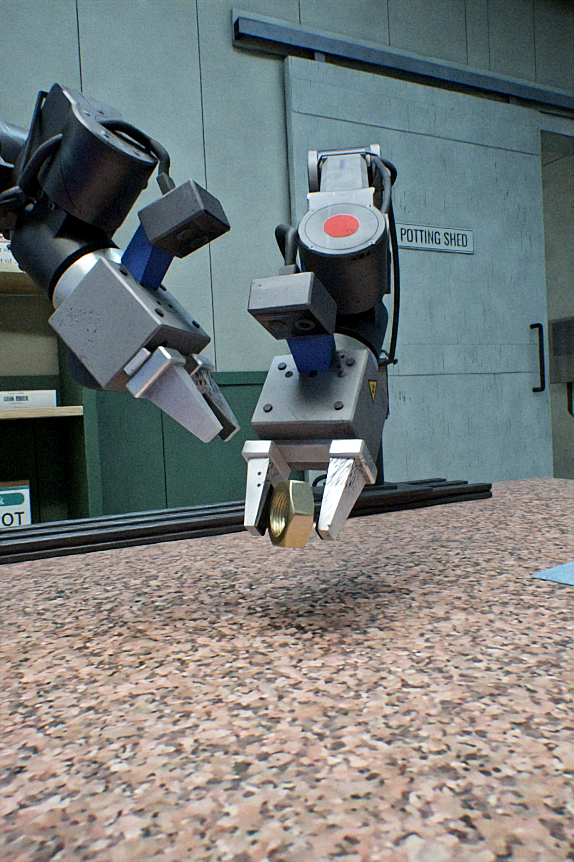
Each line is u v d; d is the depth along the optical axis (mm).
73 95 405
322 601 464
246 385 2349
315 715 291
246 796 232
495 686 312
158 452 2206
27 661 376
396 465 2565
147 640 401
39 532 700
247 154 2348
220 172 2302
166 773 250
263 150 2376
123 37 2150
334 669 342
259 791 235
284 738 272
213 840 209
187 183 394
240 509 804
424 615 422
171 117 2223
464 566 543
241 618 435
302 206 2376
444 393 2670
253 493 413
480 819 213
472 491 911
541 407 2915
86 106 406
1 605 495
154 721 293
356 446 396
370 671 337
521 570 521
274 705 303
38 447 2037
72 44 2078
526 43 2954
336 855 199
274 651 372
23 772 256
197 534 729
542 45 2999
